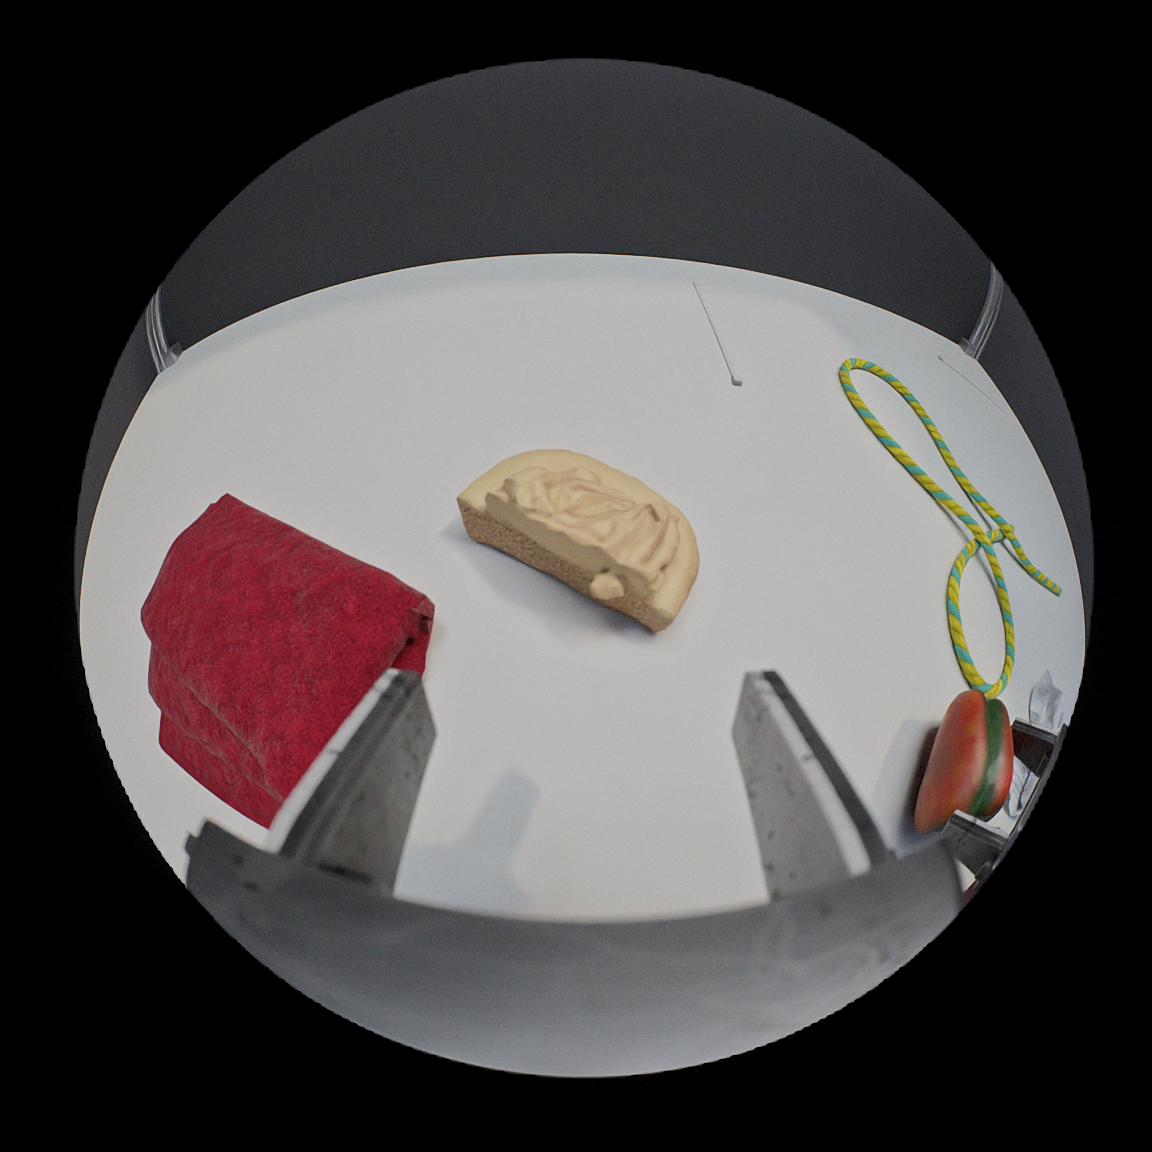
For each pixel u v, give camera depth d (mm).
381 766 69
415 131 234
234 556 195
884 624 238
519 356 326
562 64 151
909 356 423
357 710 77
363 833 58
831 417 325
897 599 247
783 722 72
